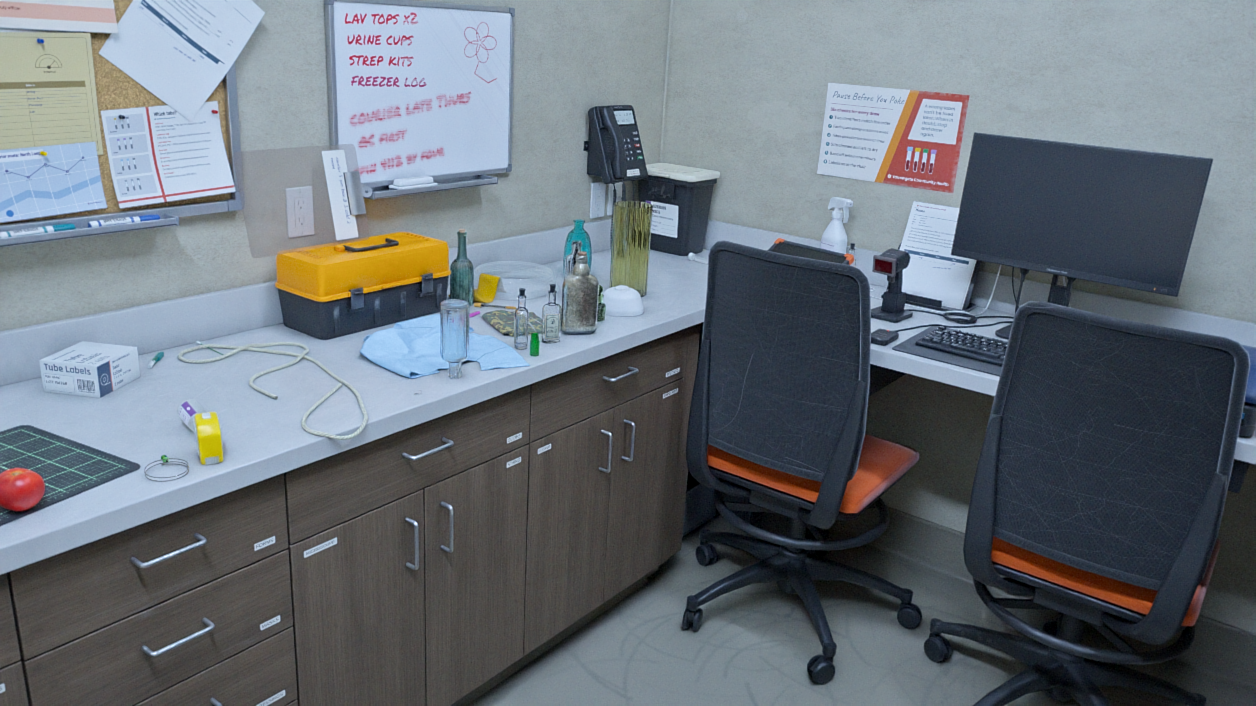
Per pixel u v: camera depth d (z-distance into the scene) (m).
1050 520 2.059
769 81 3.037
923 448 2.994
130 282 1.981
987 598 2.273
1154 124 2.421
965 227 2.537
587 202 3.093
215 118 2.027
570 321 2.292
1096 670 2.341
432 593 2.038
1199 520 1.890
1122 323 1.844
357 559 1.843
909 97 2.779
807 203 3.050
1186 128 2.382
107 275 1.941
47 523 1.356
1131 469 1.941
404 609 1.981
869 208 2.928
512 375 2.037
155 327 2.025
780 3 2.957
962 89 2.686
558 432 2.253
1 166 1.729
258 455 1.598
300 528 1.716
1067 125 2.543
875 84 2.832
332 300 2.145
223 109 2.037
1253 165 2.315
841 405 2.299
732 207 3.220
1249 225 2.346
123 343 1.979
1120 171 2.298
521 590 2.287
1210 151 2.362
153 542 1.494
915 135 2.792
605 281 2.809
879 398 3.048
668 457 2.685
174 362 1.984
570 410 2.270
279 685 1.765
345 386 1.912
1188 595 1.909
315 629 1.801
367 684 1.948
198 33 1.951
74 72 1.787
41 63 1.741
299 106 2.192
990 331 2.542
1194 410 1.847
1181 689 2.352
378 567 1.893
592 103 2.996
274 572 1.694
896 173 2.851
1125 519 1.972
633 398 2.481
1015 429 2.079
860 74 2.853
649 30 3.133
